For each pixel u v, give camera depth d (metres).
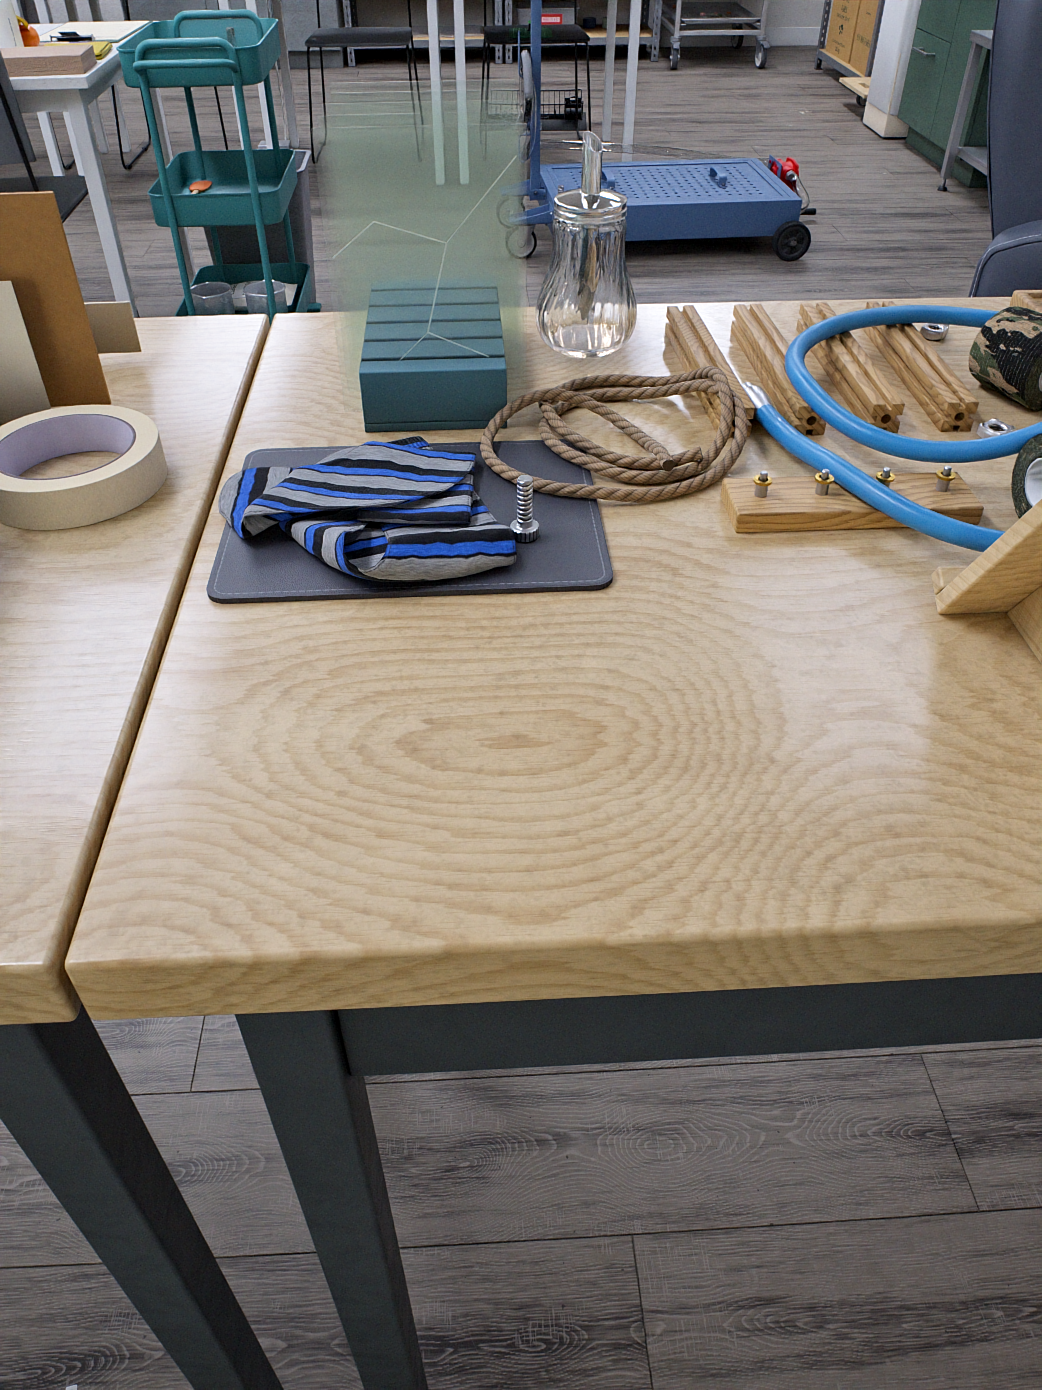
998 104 1.738
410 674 0.468
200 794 0.412
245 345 0.752
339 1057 0.455
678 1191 1.131
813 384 0.622
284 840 0.393
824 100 5.277
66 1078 0.458
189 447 0.633
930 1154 1.160
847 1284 1.058
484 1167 1.153
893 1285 1.057
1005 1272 1.065
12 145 2.172
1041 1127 1.182
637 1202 1.123
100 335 0.720
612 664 0.472
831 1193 1.128
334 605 0.508
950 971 0.382
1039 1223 1.101
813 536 0.553
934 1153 1.161
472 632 0.491
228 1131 1.185
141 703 0.461
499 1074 1.238
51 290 0.616
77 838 0.395
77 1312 1.041
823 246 3.525
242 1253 1.084
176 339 0.762
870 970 0.378
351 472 0.581
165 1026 1.288
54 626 0.496
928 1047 1.260
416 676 0.467
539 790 0.413
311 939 0.359
